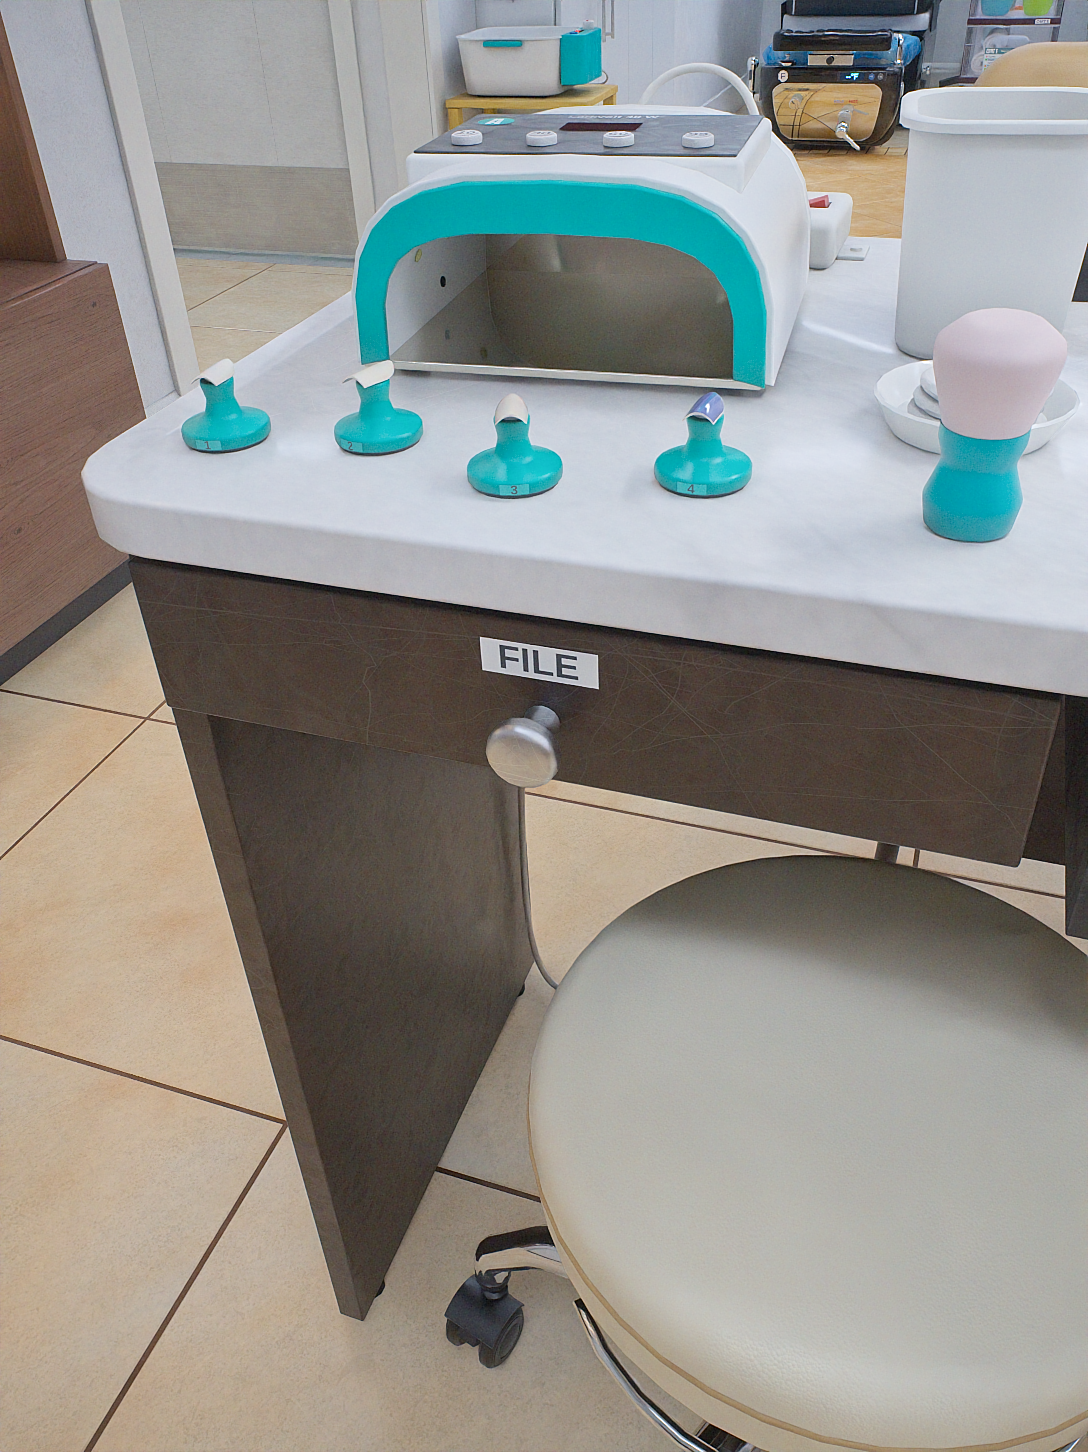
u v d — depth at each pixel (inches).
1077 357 22.94
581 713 18.92
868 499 18.25
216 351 118.32
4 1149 44.03
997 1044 23.73
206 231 147.83
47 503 67.09
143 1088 46.03
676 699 18.13
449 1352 37.36
